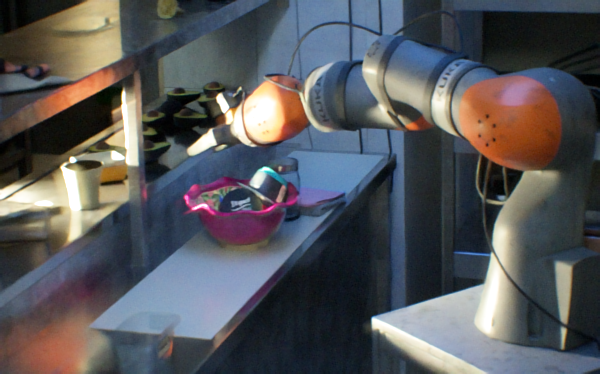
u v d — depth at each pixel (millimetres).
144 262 3413
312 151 4321
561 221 2809
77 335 3034
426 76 3014
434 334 2886
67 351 2956
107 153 3642
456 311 2997
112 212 3359
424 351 2859
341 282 3967
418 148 4506
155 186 3582
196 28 3637
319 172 4104
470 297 3069
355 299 4109
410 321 2954
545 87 2758
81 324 3091
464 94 2884
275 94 3385
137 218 3391
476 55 4663
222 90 4341
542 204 2823
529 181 2876
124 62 3248
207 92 4337
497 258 2778
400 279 4426
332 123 3286
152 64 5000
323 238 3614
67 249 3151
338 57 4331
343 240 3966
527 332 2816
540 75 2782
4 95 2922
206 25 3699
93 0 3967
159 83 4526
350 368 4093
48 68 3105
